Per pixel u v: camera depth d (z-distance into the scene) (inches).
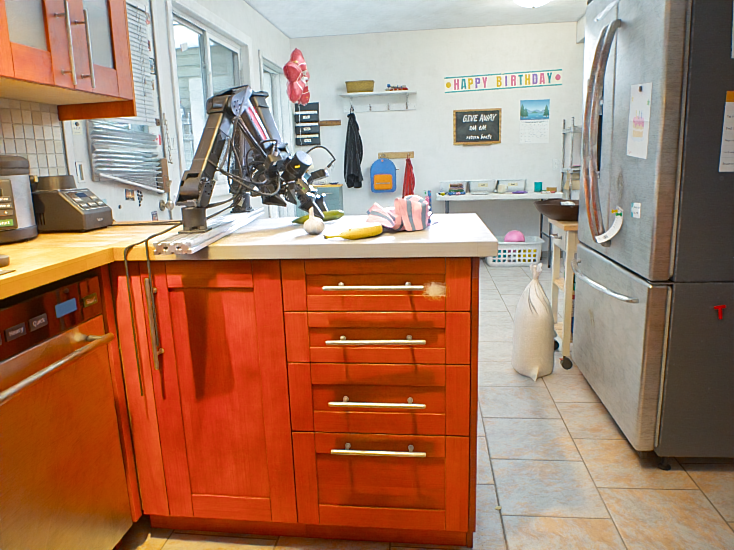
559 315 151.31
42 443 47.56
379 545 63.46
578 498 70.63
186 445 61.16
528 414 94.36
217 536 65.94
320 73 231.16
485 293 178.25
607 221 86.07
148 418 60.84
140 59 108.06
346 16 197.30
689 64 63.91
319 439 58.62
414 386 56.31
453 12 196.40
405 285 54.26
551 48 217.91
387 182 229.60
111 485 57.92
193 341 58.40
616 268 81.89
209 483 61.80
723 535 62.23
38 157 80.84
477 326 53.96
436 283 53.83
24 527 45.09
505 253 216.94
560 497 71.02
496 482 74.98
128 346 59.30
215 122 57.82
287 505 60.79
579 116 221.82
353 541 64.29
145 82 108.52
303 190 69.62
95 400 55.42
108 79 76.59
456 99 226.50
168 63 122.68
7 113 74.63
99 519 55.63
